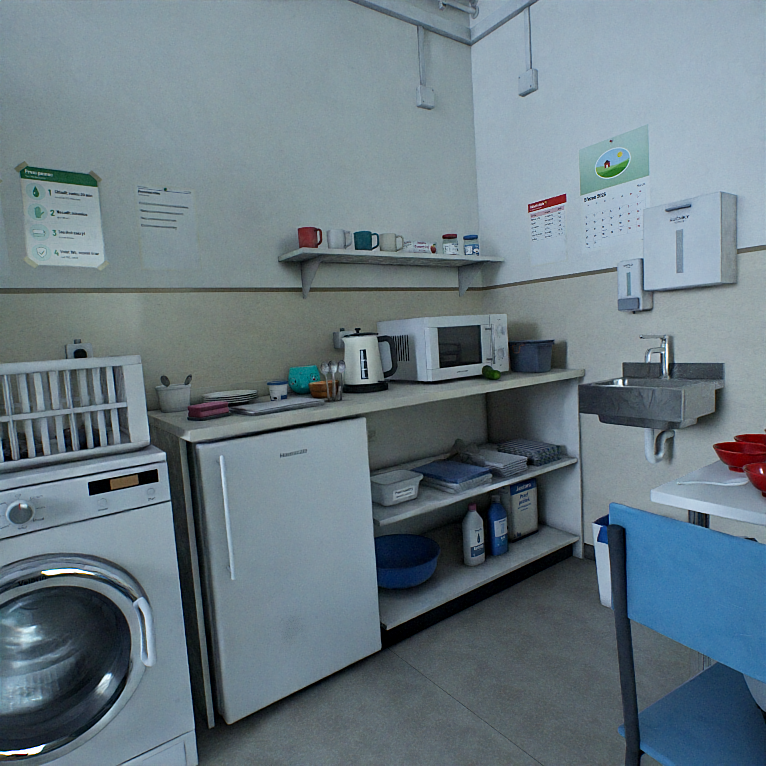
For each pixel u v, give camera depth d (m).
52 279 1.660
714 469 1.246
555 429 2.478
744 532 1.895
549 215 2.407
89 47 1.693
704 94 1.847
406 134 2.456
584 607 2.022
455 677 1.664
